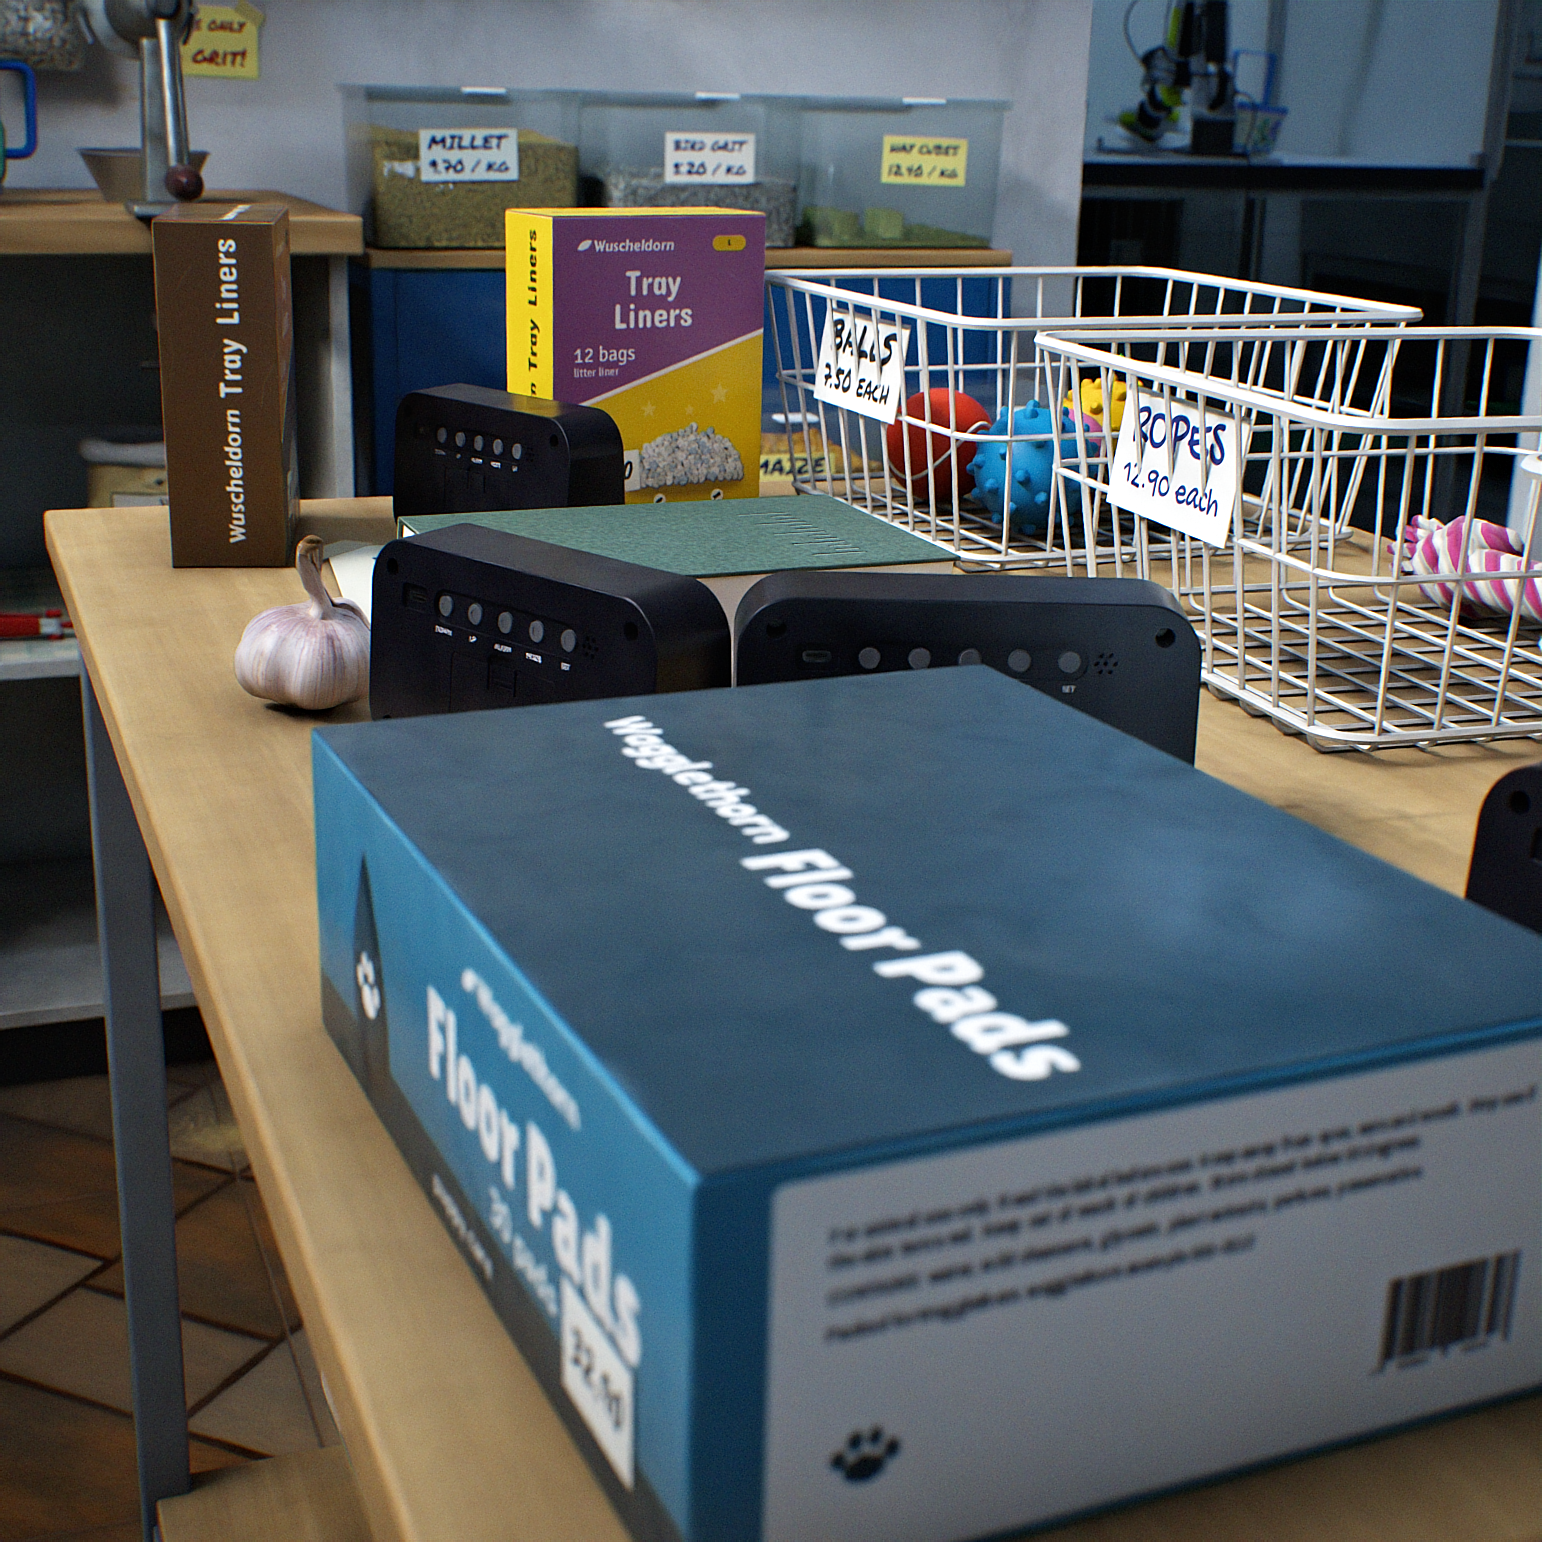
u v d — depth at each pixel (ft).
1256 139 16.551
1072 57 9.316
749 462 4.020
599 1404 1.227
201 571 3.484
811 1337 1.115
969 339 8.514
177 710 2.732
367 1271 1.469
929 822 1.576
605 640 2.271
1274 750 2.691
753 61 8.823
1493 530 3.266
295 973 1.949
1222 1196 1.205
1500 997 1.296
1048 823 1.581
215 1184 6.831
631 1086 1.151
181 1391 4.384
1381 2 17.079
